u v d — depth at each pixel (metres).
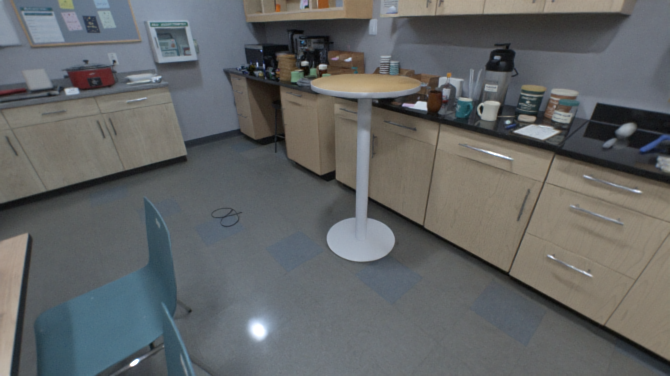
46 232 2.206
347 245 2.036
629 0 1.211
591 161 1.170
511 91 1.876
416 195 2.025
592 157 1.163
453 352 1.375
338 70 2.718
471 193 1.691
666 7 1.267
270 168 3.178
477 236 1.758
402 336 1.451
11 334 0.676
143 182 2.918
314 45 2.812
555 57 1.641
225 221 2.322
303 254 1.981
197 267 1.879
